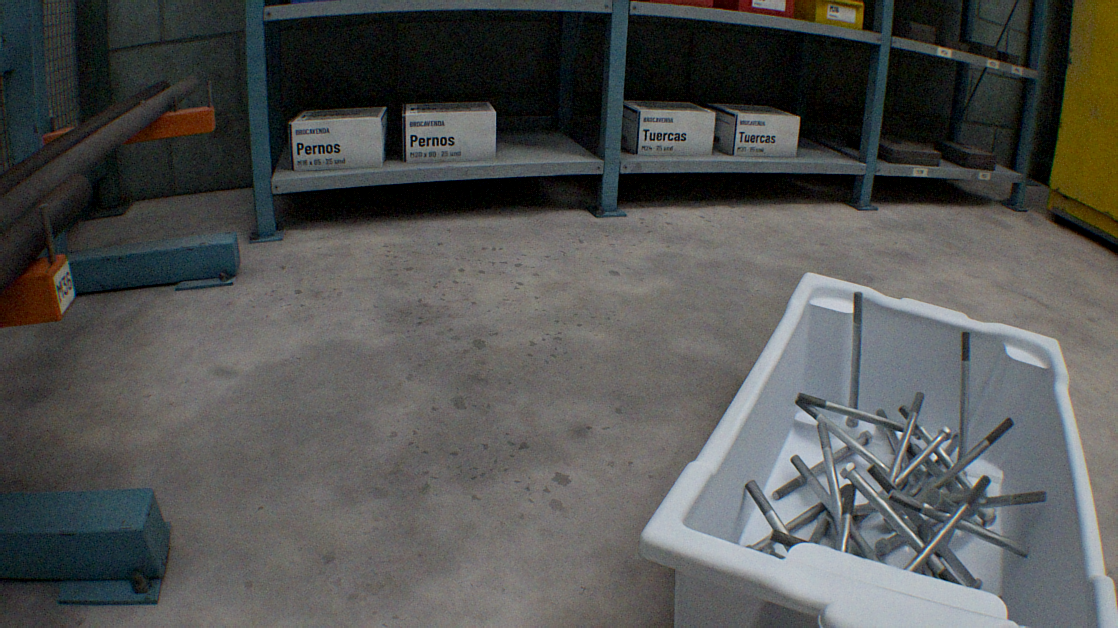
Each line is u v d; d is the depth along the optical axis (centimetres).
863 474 73.2
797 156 166.6
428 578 59.0
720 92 193.9
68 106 136.5
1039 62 170.2
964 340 74.2
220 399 82.2
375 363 92.5
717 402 87.0
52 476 64.5
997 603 37.9
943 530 52.8
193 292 110.6
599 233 142.3
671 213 156.9
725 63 190.4
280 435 76.6
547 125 178.8
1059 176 176.5
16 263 38.5
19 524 48.0
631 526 66.4
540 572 60.5
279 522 63.7
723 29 186.0
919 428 72.3
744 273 126.4
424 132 139.7
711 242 140.7
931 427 79.9
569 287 117.3
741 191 178.0
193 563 57.0
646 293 116.4
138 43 143.4
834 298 82.2
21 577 49.2
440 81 171.7
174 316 102.2
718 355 98.1
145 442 72.6
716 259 132.1
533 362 94.6
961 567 55.5
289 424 78.7
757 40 189.7
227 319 102.1
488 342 99.1
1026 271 139.0
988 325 74.2
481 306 109.5
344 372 90.0
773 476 73.2
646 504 69.4
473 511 67.6
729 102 196.0
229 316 103.0
